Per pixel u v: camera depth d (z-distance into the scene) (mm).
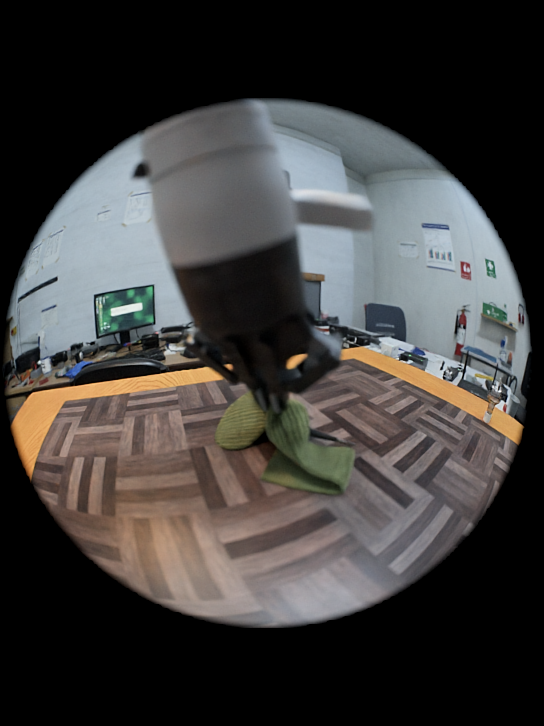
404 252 2057
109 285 1116
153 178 56
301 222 102
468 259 1232
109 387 367
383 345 803
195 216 69
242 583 83
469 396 315
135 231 1074
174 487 173
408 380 418
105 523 101
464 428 221
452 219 1184
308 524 141
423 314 2053
